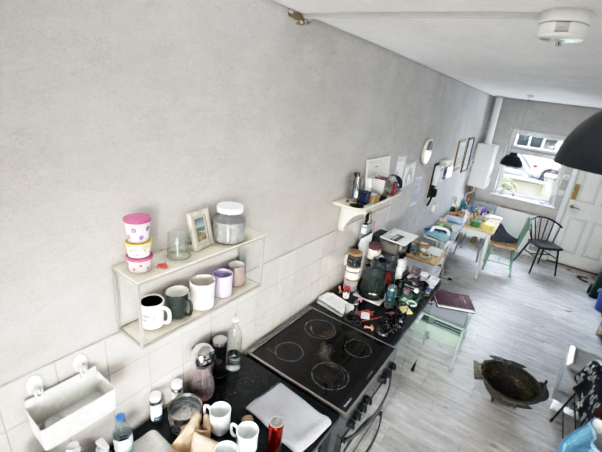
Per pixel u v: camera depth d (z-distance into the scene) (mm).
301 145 1805
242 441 1283
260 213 1689
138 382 1349
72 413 1004
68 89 894
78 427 1036
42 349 1021
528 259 6031
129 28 973
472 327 3928
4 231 864
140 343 1136
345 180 2314
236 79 1340
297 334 2046
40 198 912
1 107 791
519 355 3539
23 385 994
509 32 1396
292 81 1608
